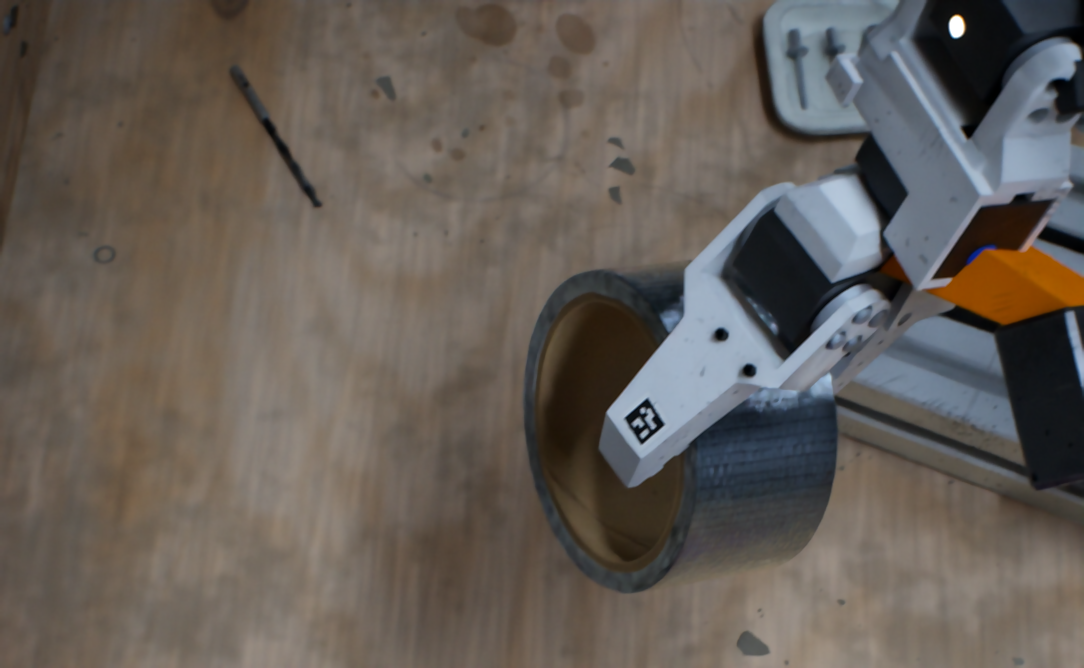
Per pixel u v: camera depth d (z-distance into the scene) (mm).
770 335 669
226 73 1010
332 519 913
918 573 905
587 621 894
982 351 903
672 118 1002
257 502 916
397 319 954
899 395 895
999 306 625
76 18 1022
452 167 989
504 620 894
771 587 902
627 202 982
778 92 994
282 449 926
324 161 989
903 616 897
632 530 753
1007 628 895
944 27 611
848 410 919
